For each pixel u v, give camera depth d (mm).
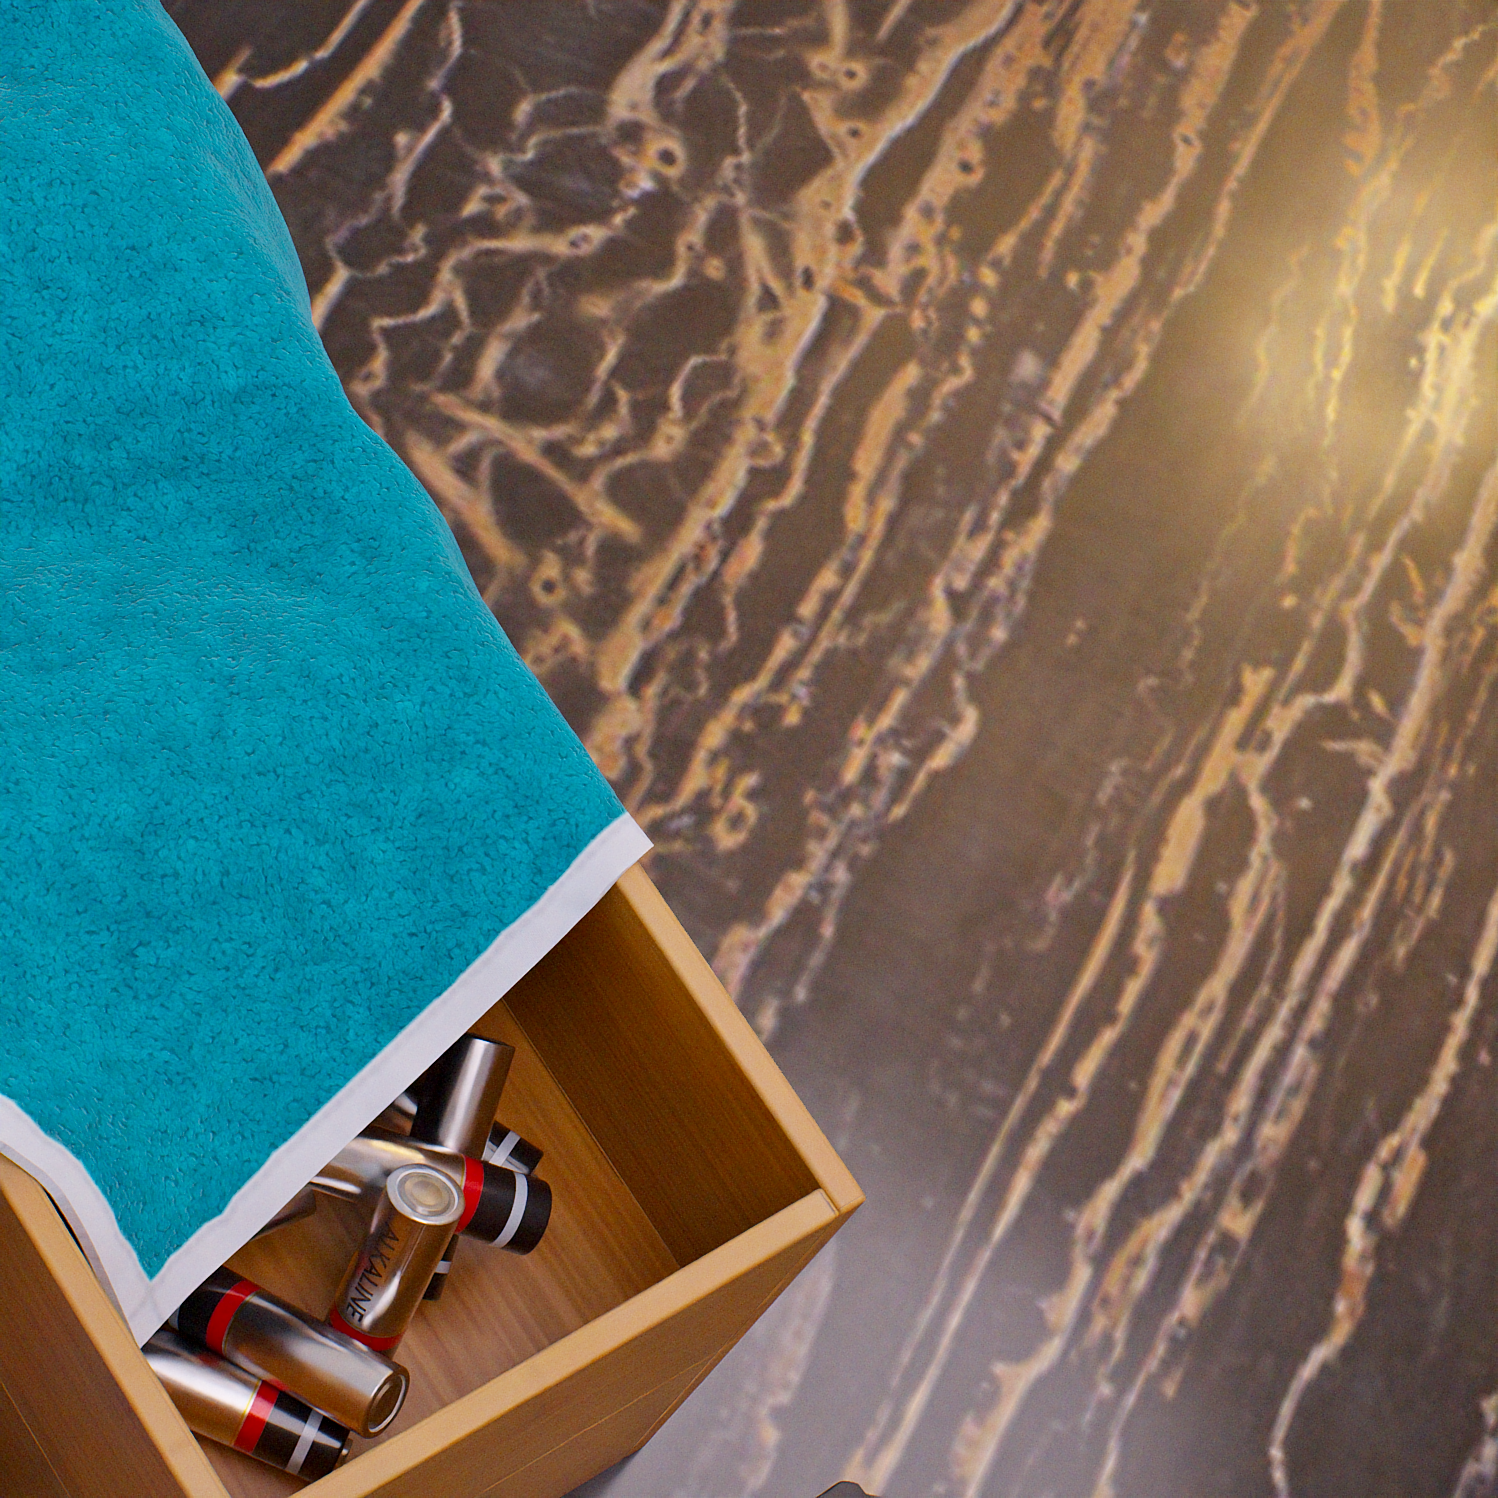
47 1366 555
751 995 757
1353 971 803
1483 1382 760
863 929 773
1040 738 810
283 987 572
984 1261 741
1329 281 905
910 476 837
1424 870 822
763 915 767
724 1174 597
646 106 870
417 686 586
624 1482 696
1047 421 856
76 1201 533
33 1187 529
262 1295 586
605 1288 624
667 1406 661
